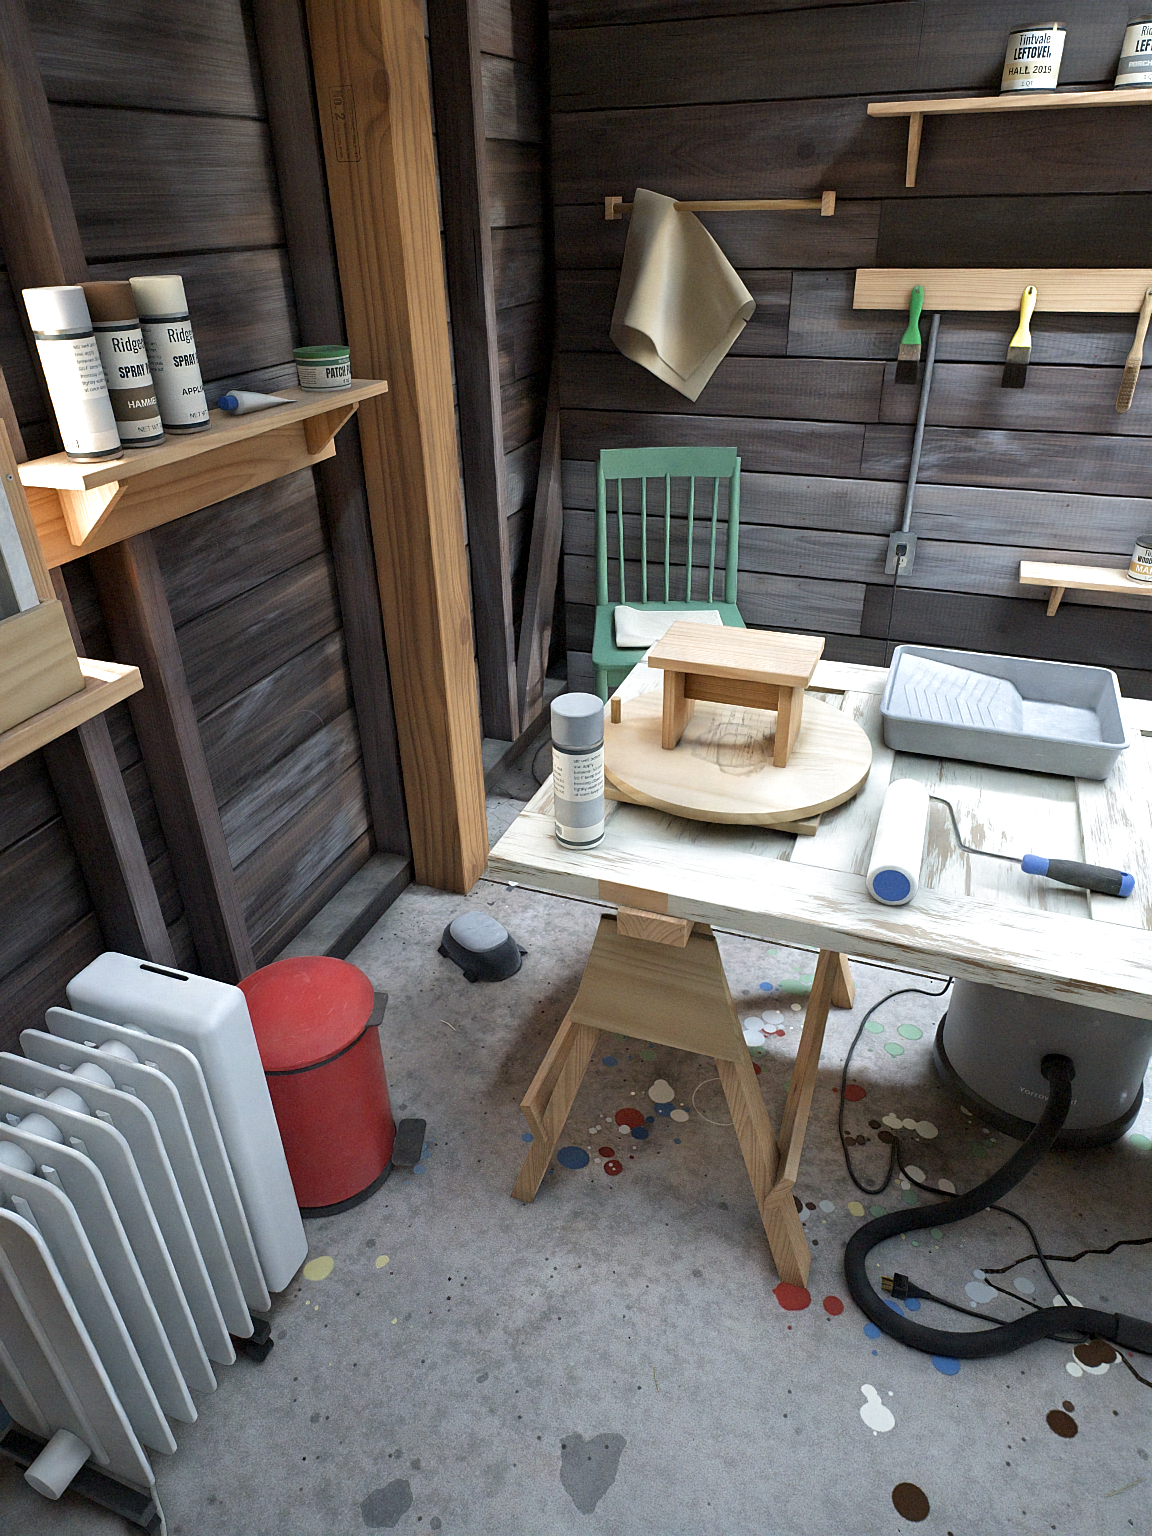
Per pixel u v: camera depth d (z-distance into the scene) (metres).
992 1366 1.420
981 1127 1.781
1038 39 1.994
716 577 2.924
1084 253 2.239
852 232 2.382
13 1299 1.083
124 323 1.243
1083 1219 1.618
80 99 1.358
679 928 1.213
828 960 1.800
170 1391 1.269
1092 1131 1.663
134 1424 1.259
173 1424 1.376
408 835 2.408
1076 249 2.241
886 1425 1.354
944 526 2.625
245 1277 1.396
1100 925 1.134
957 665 1.660
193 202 1.577
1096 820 1.322
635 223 2.472
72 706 1.134
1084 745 1.377
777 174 2.381
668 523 2.754
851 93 2.252
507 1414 1.378
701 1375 1.418
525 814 1.366
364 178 1.679
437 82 2.149
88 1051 1.169
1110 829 1.303
